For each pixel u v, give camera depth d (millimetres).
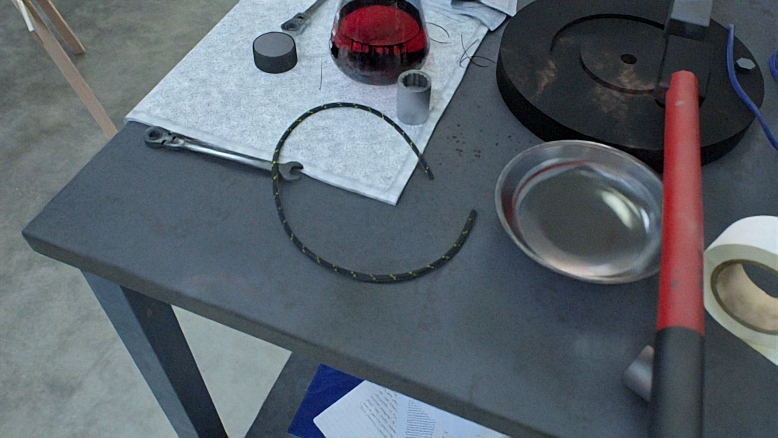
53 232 546
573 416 459
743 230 470
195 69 674
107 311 659
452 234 557
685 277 399
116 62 1937
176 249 538
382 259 539
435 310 510
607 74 651
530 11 715
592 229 550
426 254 543
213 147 603
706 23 667
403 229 559
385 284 523
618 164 572
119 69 1918
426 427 1066
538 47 675
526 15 710
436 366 480
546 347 493
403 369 478
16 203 1592
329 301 512
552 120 609
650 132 600
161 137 609
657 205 549
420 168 604
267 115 635
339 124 630
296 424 1064
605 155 574
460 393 467
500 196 534
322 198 578
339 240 549
